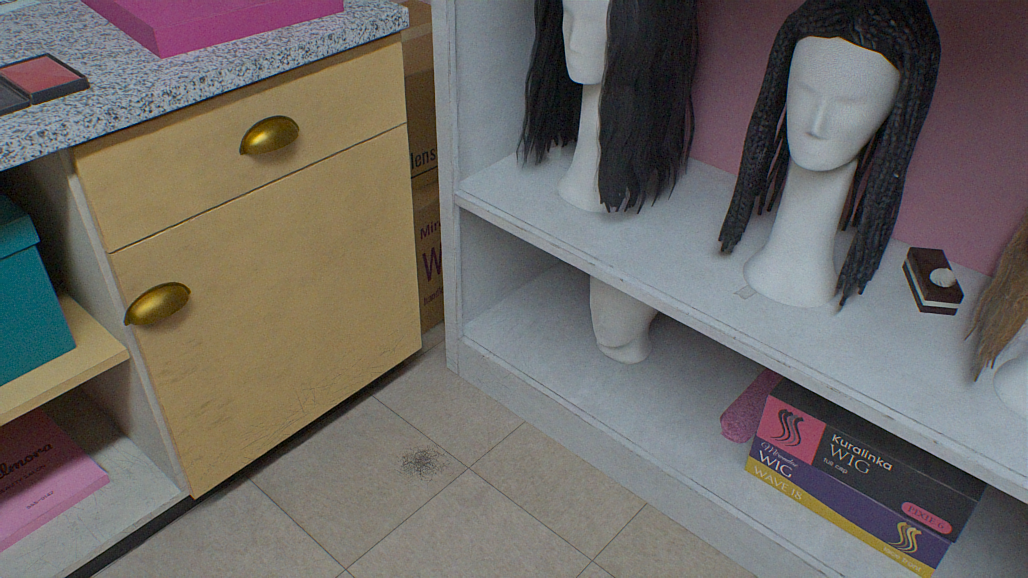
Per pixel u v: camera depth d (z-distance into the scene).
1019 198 1.261
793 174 1.210
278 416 1.496
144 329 1.196
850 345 1.207
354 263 1.472
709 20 1.477
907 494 1.261
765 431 1.392
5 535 1.322
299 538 1.478
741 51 1.462
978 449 1.054
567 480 1.591
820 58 1.046
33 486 1.398
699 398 1.618
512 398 1.704
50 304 1.155
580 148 1.470
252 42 1.162
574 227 1.437
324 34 1.190
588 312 1.819
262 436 1.486
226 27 1.150
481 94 1.491
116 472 1.452
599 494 1.566
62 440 1.479
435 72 1.399
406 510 1.530
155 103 1.038
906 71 1.013
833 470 1.335
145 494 1.416
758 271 1.305
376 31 1.256
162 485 1.432
